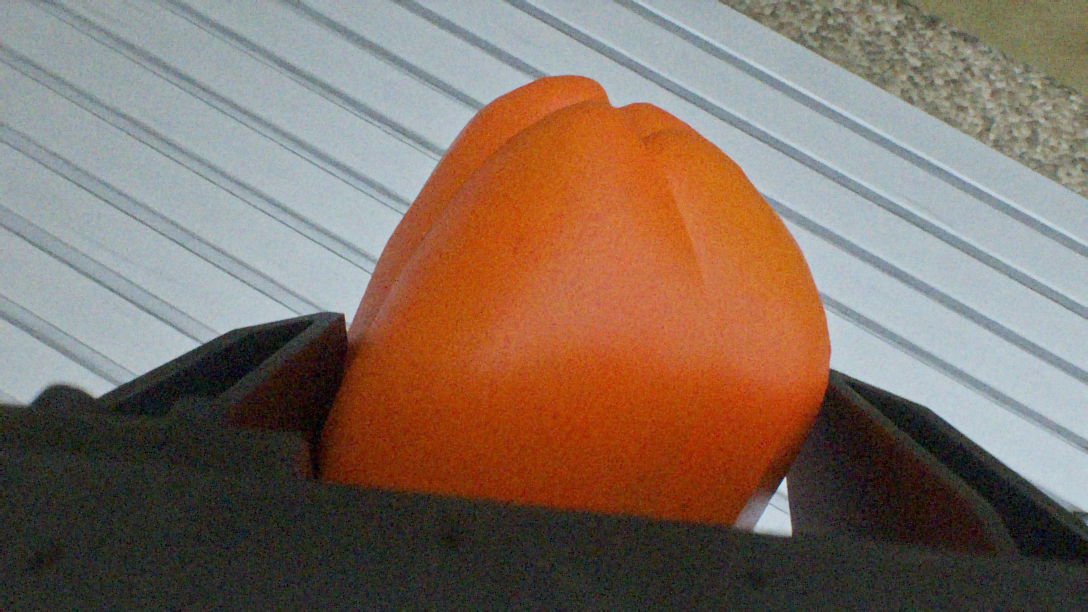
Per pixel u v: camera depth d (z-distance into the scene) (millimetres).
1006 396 413
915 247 430
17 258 377
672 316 74
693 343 76
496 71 435
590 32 449
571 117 81
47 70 409
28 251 379
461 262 78
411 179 411
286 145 422
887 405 89
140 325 374
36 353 365
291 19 431
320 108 417
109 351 369
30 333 368
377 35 434
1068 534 73
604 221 74
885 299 419
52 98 403
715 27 459
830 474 89
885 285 422
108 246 384
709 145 83
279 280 388
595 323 72
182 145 403
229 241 391
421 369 75
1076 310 440
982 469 80
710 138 437
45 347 367
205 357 81
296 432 83
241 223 394
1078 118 1546
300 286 388
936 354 414
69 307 373
